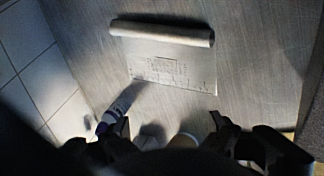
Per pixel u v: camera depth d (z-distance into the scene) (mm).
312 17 320
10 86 464
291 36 348
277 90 404
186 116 518
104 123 522
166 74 478
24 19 482
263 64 391
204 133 524
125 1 428
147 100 537
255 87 419
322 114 246
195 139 540
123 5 434
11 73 465
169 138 575
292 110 412
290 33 346
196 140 541
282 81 392
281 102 413
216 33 396
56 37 547
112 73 535
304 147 277
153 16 424
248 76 413
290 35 348
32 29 499
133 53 482
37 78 514
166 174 78
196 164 85
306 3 313
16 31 469
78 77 588
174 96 501
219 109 475
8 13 452
